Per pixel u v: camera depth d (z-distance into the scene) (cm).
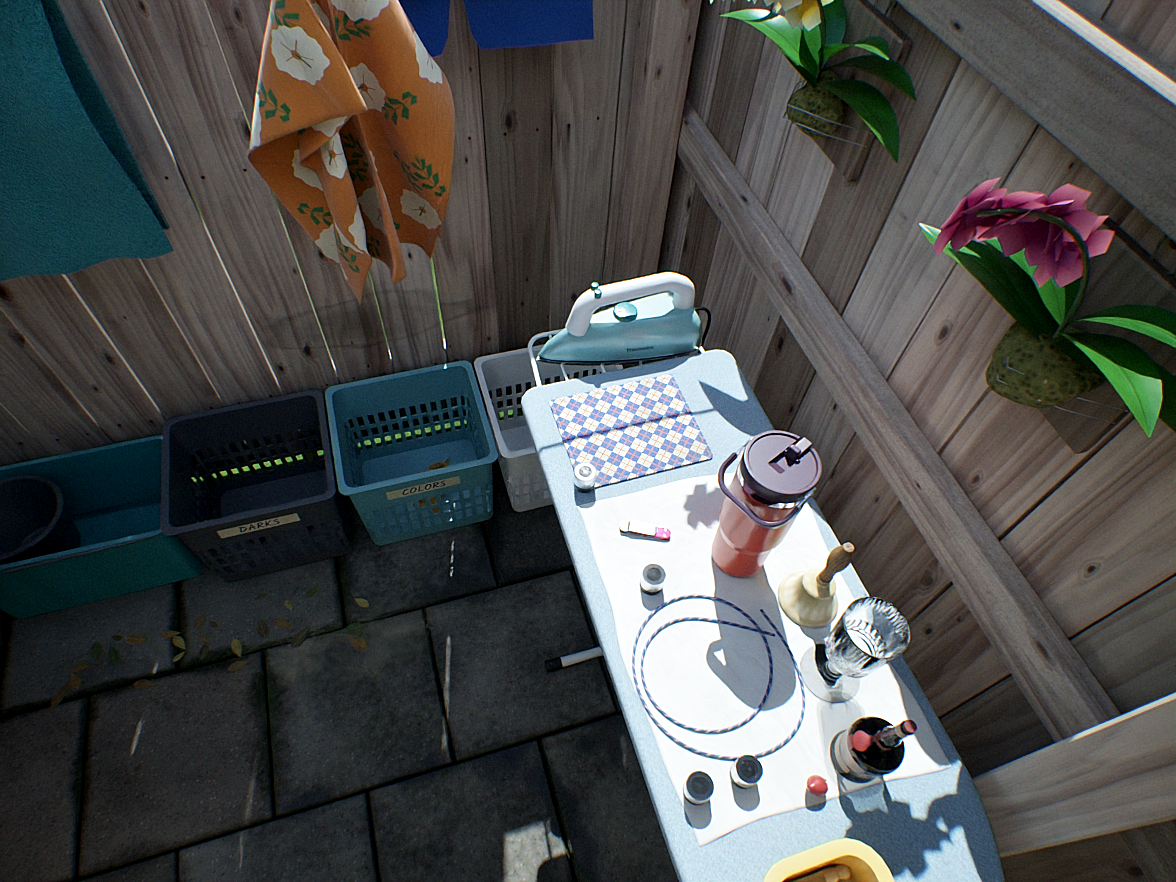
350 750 168.9
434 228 121.5
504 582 194.6
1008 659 93.0
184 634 182.9
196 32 119.6
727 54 134.1
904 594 118.1
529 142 153.7
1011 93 74.4
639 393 119.5
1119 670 81.8
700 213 160.0
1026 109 73.2
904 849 82.9
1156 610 75.8
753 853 82.1
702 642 95.9
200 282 157.0
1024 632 89.2
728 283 154.4
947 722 114.6
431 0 115.7
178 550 179.2
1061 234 61.7
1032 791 81.3
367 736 170.8
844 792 86.1
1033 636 88.0
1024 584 91.4
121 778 163.5
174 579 189.1
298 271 162.2
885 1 93.5
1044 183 77.3
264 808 161.2
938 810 85.4
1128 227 69.8
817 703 92.0
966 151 86.3
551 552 200.2
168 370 173.4
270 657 180.5
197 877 153.2
